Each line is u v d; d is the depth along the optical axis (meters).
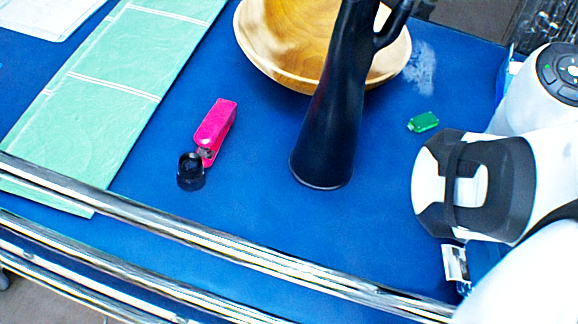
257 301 0.756
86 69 1.003
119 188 0.844
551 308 0.077
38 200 0.803
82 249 0.639
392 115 1.035
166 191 0.854
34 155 0.850
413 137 1.003
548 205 0.251
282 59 1.076
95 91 0.966
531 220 0.263
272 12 1.090
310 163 0.866
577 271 0.079
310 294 0.772
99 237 0.785
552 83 0.399
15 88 0.968
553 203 0.248
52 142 0.875
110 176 0.843
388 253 0.830
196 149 0.917
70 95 0.952
